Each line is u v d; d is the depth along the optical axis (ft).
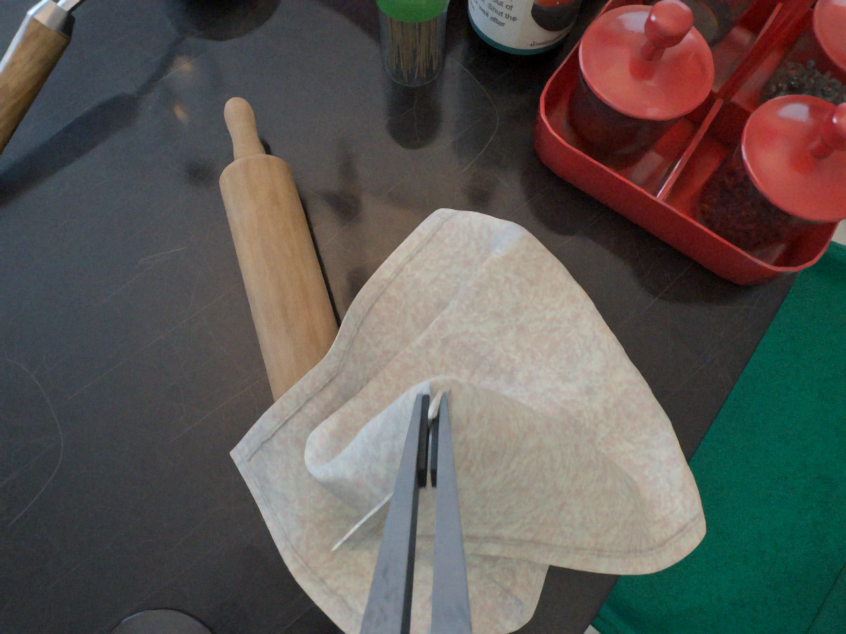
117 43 1.187
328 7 1.217
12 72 1.005
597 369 0.953
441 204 1.094
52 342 1.012
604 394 0.948
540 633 0.897
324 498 0.863
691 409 0.995
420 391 0.574
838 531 1.847
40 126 1.131
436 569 0.344
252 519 0.937
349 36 1.197
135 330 1.020
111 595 0.902
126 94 1.153
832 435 1.945
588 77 0.888
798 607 1.777
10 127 1.046
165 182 1.100
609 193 1.038
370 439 0.673
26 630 0.885
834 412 1.966
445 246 1.061
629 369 0.960
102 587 0.905
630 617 1.705
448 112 1.149
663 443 0.940
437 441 0.467
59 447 0.963
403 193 1.099
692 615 1.763
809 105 0.880
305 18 1.208
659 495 0.930
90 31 1.195
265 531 0.932
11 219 1.075
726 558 1.834
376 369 0.986
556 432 0.704
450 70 1.177
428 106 1.152
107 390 0.990
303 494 0.870
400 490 0.412
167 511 0.938
